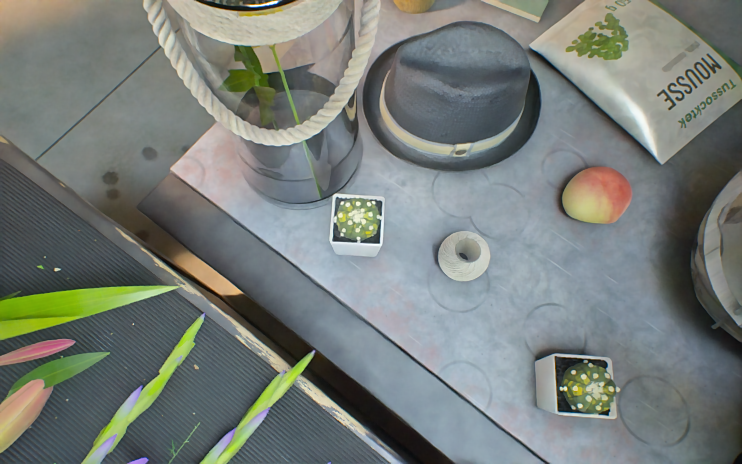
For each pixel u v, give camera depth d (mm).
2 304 388
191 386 436
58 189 488
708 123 767
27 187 484
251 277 710
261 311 1335
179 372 439
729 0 852
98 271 463
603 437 659
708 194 758
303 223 735
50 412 429
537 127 786
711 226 610
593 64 765
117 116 1490
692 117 754
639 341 695
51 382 417
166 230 728
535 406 668
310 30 412
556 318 701
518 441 670
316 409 431
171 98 1511
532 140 779
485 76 686
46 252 467
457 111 684
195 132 1481
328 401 437
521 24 839
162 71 1536
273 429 427
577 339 694
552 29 811
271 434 425
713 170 769
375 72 801
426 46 692
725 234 733
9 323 376
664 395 675
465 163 763
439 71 693
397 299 705
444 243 683
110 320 451
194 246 722
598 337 695
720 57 775
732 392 679
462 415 663
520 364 683
